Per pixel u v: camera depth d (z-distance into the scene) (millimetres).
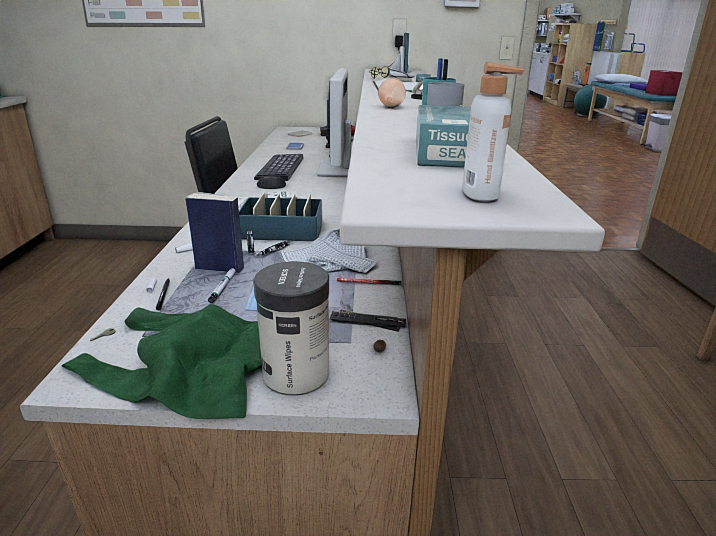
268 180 1754
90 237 3193
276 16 2613
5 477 1507
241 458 787
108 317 979
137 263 2893
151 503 841
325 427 755
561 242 592
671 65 13446
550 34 11150
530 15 2578
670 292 2713
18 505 1420
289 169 1919
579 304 2573
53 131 2899
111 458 794
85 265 2854
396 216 607
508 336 2291
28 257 2933
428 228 587
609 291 2709
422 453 775
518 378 2016
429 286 681
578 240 590
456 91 1059
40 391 777
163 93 2796
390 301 1063
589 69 8703
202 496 829
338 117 1704
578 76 8925
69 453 792
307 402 773
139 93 2797
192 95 2799
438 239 593
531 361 2121
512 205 656
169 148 2935
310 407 763
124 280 2699
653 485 1540
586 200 4168
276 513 845
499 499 1489
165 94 2798
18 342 2153
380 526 855
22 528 1354
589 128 7339
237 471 801
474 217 610
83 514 862
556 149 5946
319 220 1387
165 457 790
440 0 2566
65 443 782
